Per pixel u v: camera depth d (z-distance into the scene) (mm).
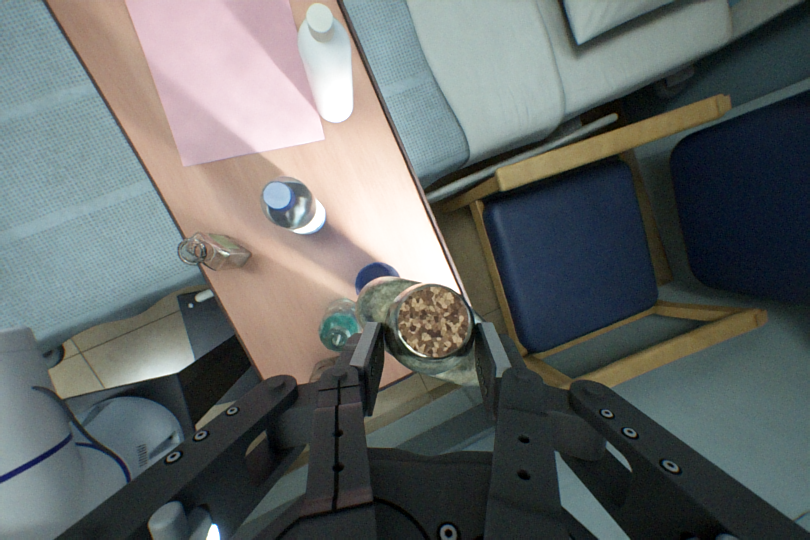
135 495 64
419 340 97
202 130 506
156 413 600
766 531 55
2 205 633
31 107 621
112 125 644
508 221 983
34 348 432
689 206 1040
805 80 905
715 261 1015
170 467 69
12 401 392
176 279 714
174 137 501
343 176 546
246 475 80
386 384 595
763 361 902
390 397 1478
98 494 466
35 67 618
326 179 542
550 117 791
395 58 709
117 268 671
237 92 507
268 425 86
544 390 98
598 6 692
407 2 697
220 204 522
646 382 995
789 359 877
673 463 66
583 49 786
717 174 916
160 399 619
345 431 71
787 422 729
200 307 1306
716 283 1046
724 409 812
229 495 76
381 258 569
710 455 723
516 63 747
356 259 563
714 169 921
